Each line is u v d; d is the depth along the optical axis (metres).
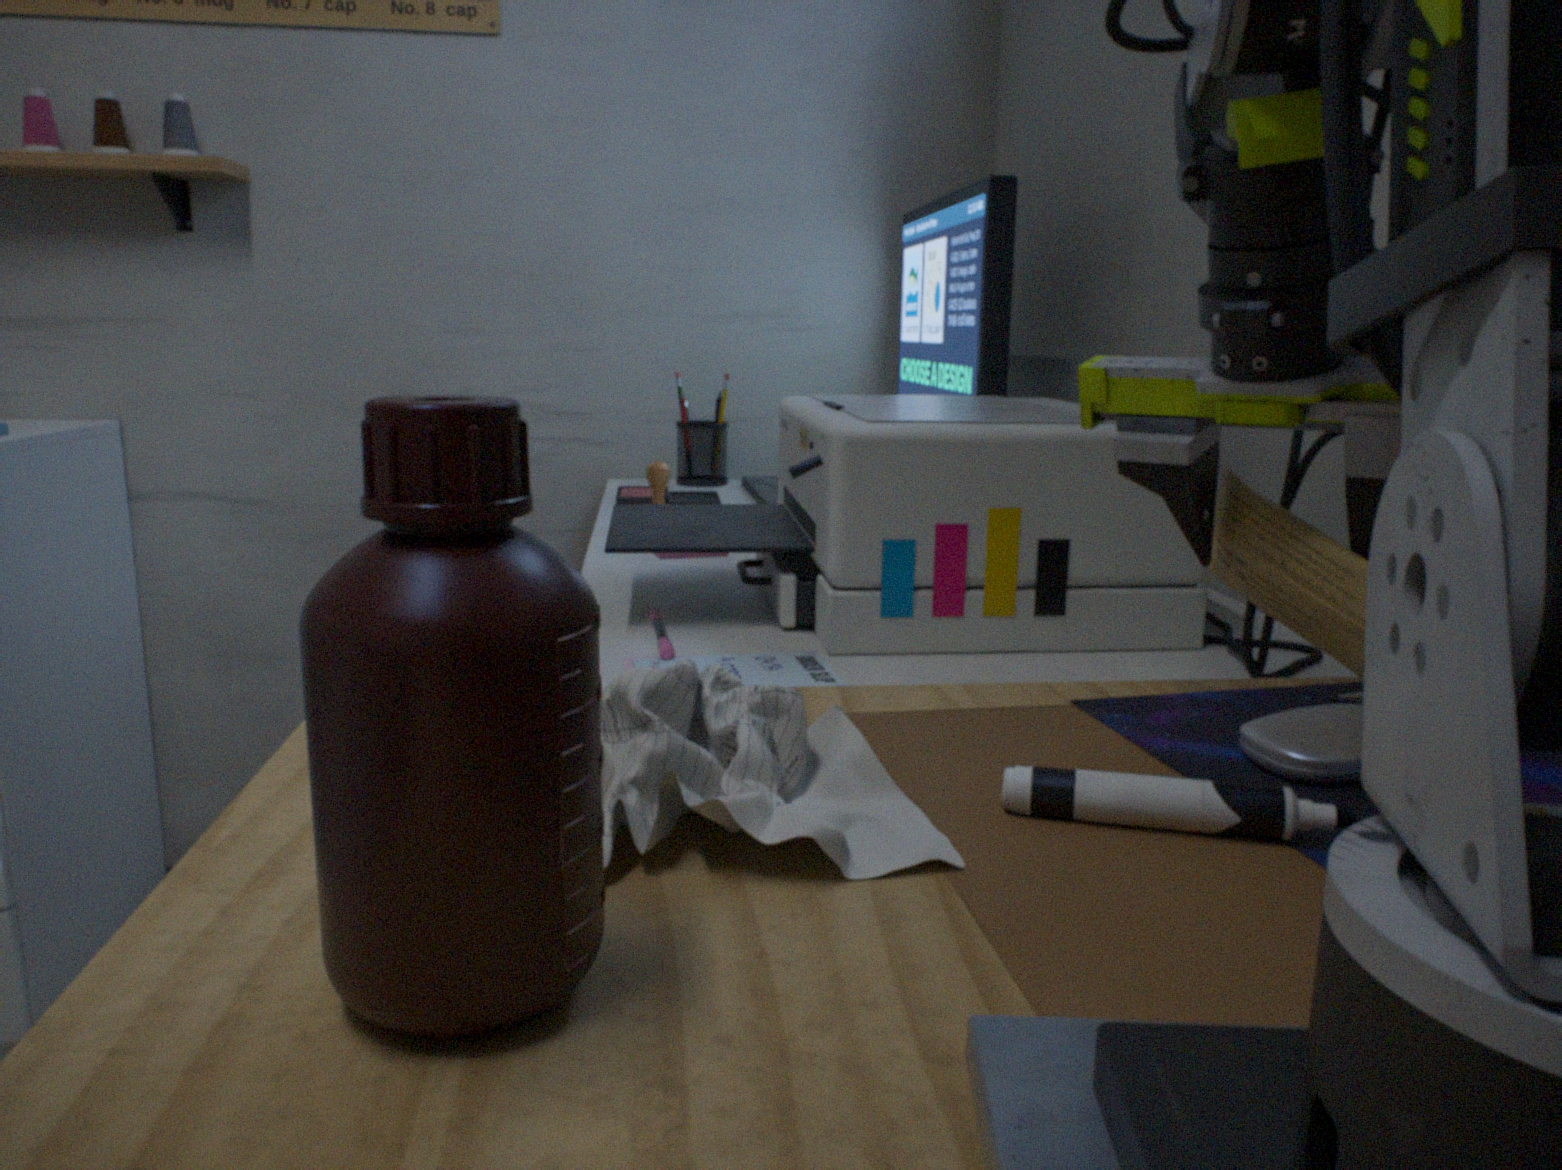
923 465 0.881
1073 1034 0.308
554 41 1.800
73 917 1.683
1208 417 0.561
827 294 1.922
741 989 0.356
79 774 1.704
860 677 0.851
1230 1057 0.274
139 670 1.905
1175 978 0.365
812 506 0.980
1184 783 0.469
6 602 1.516
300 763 0.532
